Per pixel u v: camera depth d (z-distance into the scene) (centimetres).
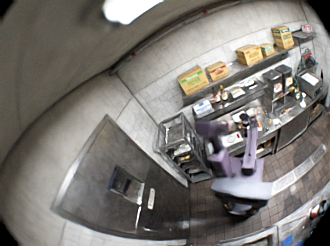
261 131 119.1
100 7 18.0
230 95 136.9
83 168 68.6
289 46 63.7
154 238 81.1
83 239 36.4
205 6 86.6
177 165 168.9
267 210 84.0
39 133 47.8
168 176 161.0
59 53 26.7
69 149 65.2
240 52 99.4
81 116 84.5
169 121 190.6
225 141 148.3
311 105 68.5
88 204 57.2
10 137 21.4
